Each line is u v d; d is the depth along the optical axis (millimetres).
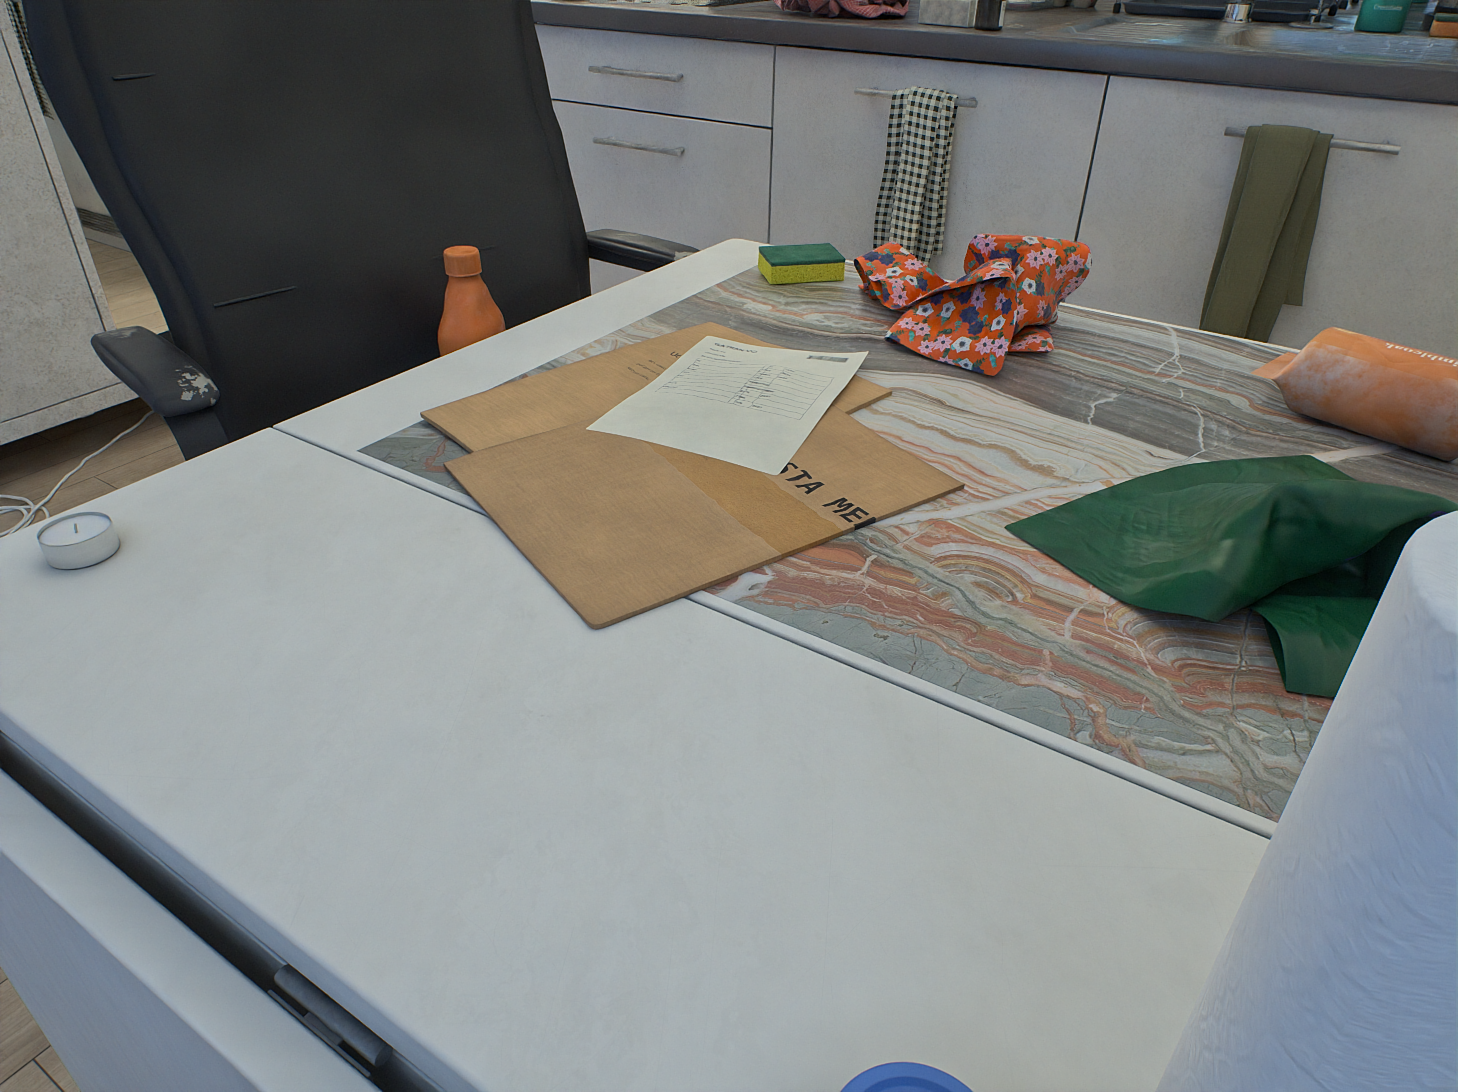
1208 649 518
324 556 583
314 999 378
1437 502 480
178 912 463
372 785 432
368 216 1118
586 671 498
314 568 572
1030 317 855
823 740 459
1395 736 136
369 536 602
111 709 471
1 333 1984
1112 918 379
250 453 691
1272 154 1388
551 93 2111
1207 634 529
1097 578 568
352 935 369
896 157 1708
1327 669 487
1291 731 467
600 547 585
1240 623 537
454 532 607
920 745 456
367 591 554
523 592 555
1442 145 1324
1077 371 829
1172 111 1482
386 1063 380
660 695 484
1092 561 583
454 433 704
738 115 1887
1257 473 665
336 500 638
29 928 506
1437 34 1580
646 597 546
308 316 1097
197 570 569
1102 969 361
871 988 353
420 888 387
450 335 1105
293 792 428
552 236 1251
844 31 1682
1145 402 778
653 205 2093
